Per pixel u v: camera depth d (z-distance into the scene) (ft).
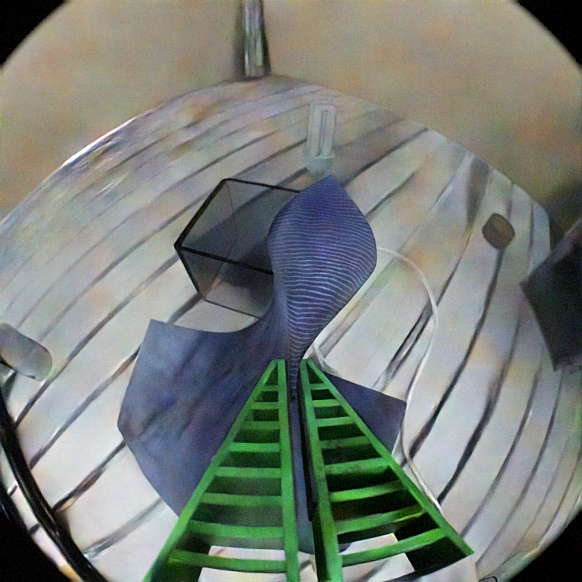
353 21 1.126
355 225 0.298
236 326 0.710
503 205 1.066
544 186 1.037
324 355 0.714
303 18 1.297
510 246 0.909
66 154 1.257
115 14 0.706
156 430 0.533
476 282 0.801
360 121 1.394
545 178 0.998
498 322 0.720
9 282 0.774
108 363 0.632
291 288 0.295
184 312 0.760
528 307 0.749
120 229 0.898
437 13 0.725
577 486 0.302
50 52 0.566
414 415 0.586
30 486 0.329
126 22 0.831
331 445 0.189
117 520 0.389
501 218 0.875
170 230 0.888
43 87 0.731
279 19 1.400
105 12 0.632
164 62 1.354
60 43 0.574
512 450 0.502
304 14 1.258
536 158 0.974
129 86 1.301
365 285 0.784
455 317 0.731
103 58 0.950
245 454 0.186
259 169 1.072
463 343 0.686
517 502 0.392
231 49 1.664
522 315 0.742
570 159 0.752
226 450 0.182
